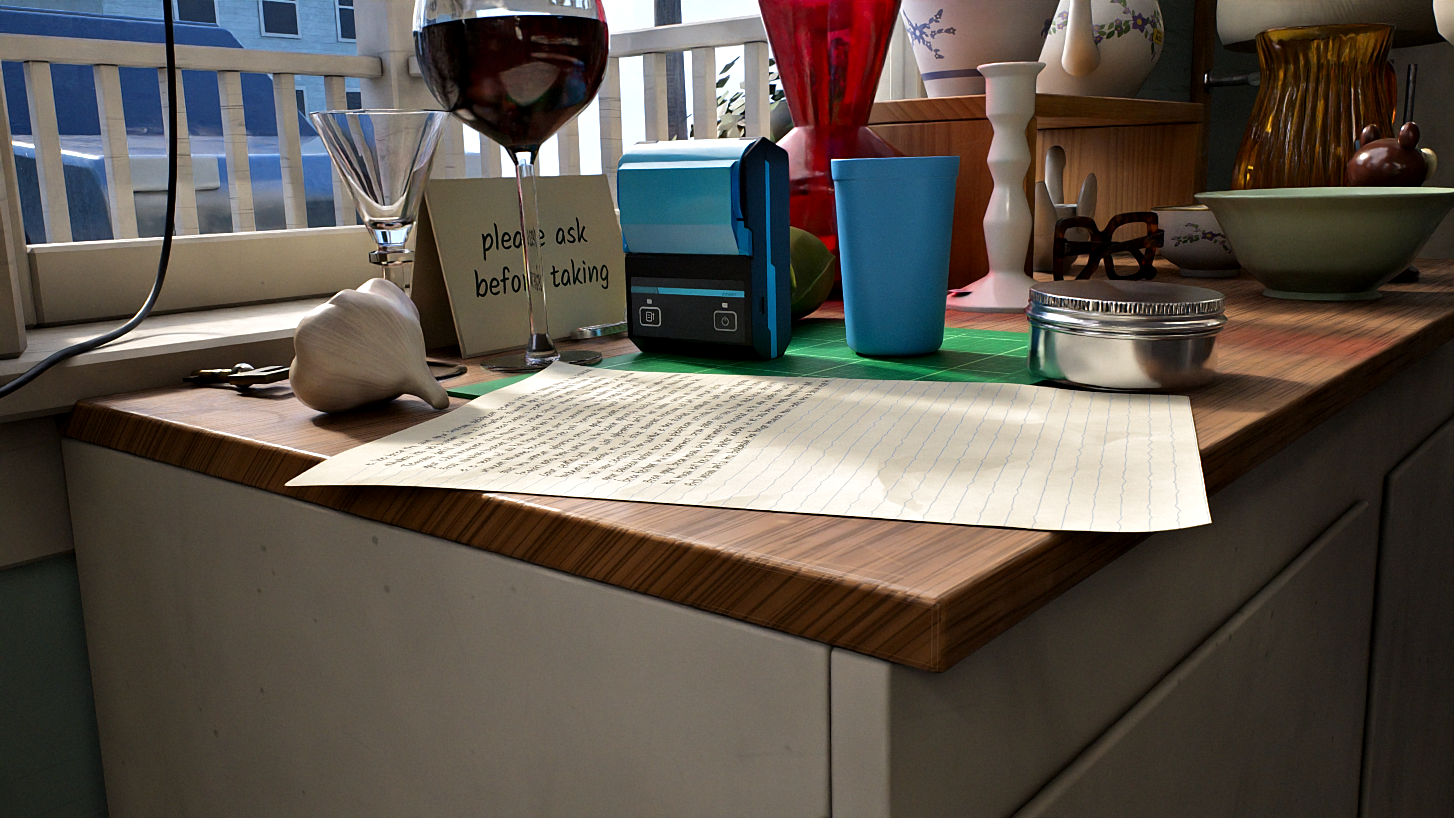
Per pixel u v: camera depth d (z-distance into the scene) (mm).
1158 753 445
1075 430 457
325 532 455
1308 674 610
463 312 675
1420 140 2186
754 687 329
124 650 586
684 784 353
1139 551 426
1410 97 1790
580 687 376
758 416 485
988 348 647
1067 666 387
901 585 297
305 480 422
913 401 507
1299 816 625
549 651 382
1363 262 804
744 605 327
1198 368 530
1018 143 823
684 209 608
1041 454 421
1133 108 1057
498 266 700
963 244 947
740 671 332
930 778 323
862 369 591
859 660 305
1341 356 608
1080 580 350
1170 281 985
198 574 525
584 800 383
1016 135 823
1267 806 574
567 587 372
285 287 802
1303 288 835
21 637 603
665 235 621
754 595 324
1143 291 554
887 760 305
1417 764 893
